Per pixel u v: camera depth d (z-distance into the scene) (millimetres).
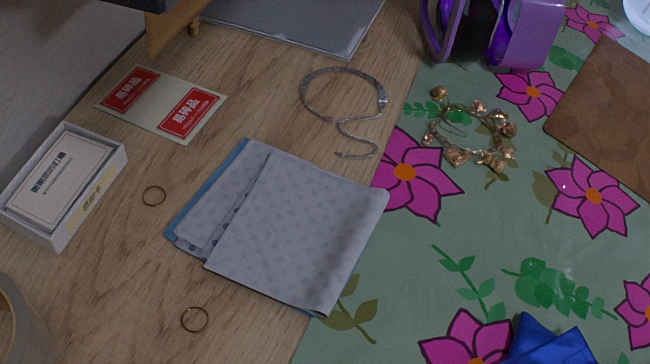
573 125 526
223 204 426
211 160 459
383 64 558
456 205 451
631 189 479
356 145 484
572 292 405
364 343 369
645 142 525
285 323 374
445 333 377
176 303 375
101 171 414
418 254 418
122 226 410
